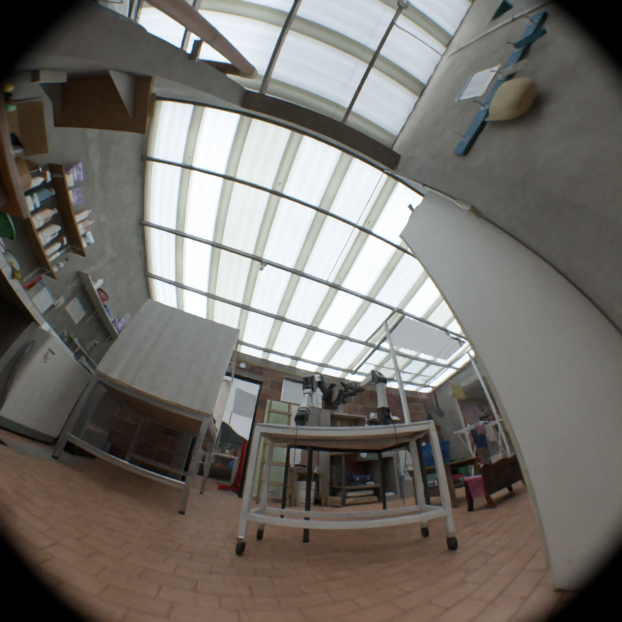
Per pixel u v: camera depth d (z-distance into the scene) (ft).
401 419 13.619
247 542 2.188
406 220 7.658
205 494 5.843
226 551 1.687
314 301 10.244
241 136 5.651
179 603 0.503
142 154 5.234
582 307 0.946
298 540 2.610
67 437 2.376
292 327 11.365
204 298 10.115
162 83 1.725
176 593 0.598
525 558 0.667
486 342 1.894
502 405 1.471
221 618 0.488
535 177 1.146
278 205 7.258
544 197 1.071
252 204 7.198
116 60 0.693
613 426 0.476
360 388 4.852
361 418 12.203
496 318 1.843
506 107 1.183
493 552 1.049
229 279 9.359
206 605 0.580
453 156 2.413
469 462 5.500
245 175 6.544
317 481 8.756
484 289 2.094
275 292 9.832
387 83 3.815
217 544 1.844
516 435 1.205
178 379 4.843
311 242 8.319
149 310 5.746
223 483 12.239
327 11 2.289
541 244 1.111
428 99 3.432
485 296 2.059
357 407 13.109
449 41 2.546
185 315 6.306
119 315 7.307
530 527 1.172
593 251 0.684
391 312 10.171
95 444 4.033
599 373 0.703
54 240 3.094
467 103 2.099
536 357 1.287
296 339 12.017
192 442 8.009
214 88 2.365
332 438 3.752
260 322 11.170
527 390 1.275
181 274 9.104
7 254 1.584
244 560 1.539
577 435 0.710
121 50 0.654
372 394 14.367
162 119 4.761
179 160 5.912
